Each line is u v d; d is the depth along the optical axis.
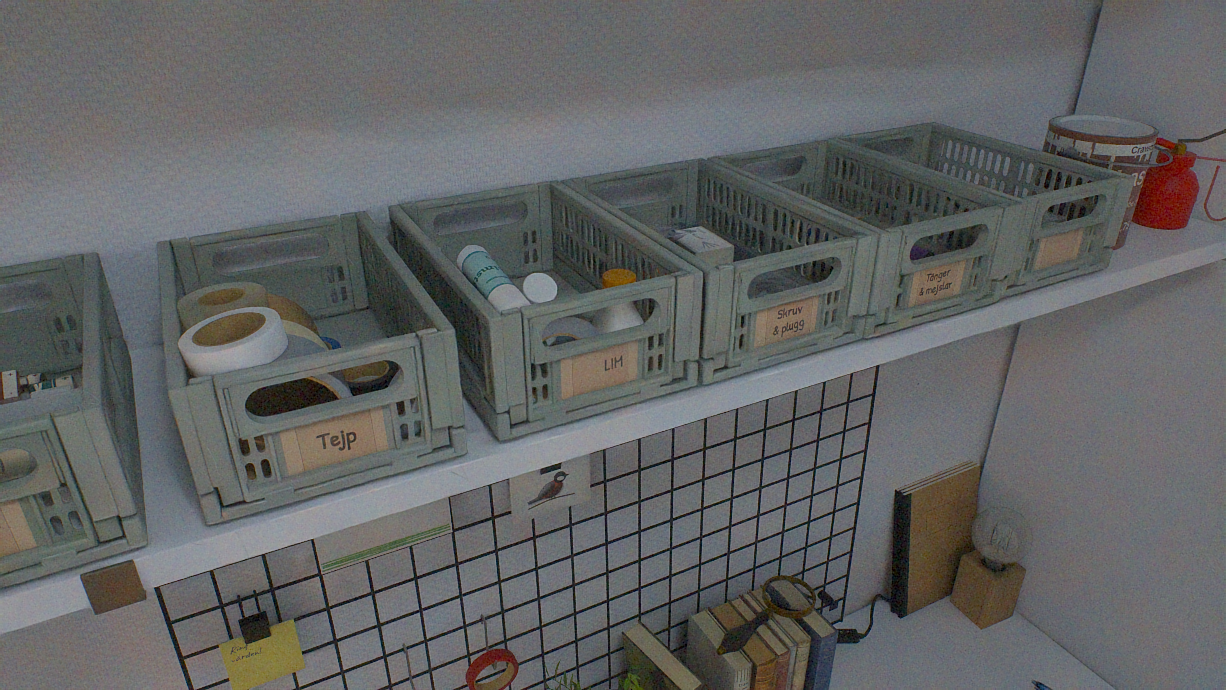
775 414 1.180
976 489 1.475
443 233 0.830
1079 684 1.346
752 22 0.895
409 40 0.738
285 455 0.529
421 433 0.572
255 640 0.896
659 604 1.237
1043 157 0.909
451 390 0.558
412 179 0.792
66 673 0.837
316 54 0.707
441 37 0.750
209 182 0.710
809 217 0.750
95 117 0.652
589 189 0.837
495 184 0.834
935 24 1.017
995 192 0.789
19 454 0.508
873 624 1.458
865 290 0.713
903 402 1.312
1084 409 1.283
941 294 0.770
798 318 0.697
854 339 0.733
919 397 1.326
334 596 0.953
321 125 0.733
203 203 0.715
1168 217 0.988
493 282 0.590
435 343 0.537
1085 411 1.282
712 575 1.268
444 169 0.802
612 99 0.855
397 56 0.739
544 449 0.616
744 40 0.899
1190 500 1.168
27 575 0.476
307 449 0.534
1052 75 1.155
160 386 0.681
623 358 0.628
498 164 0.826
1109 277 0.881
